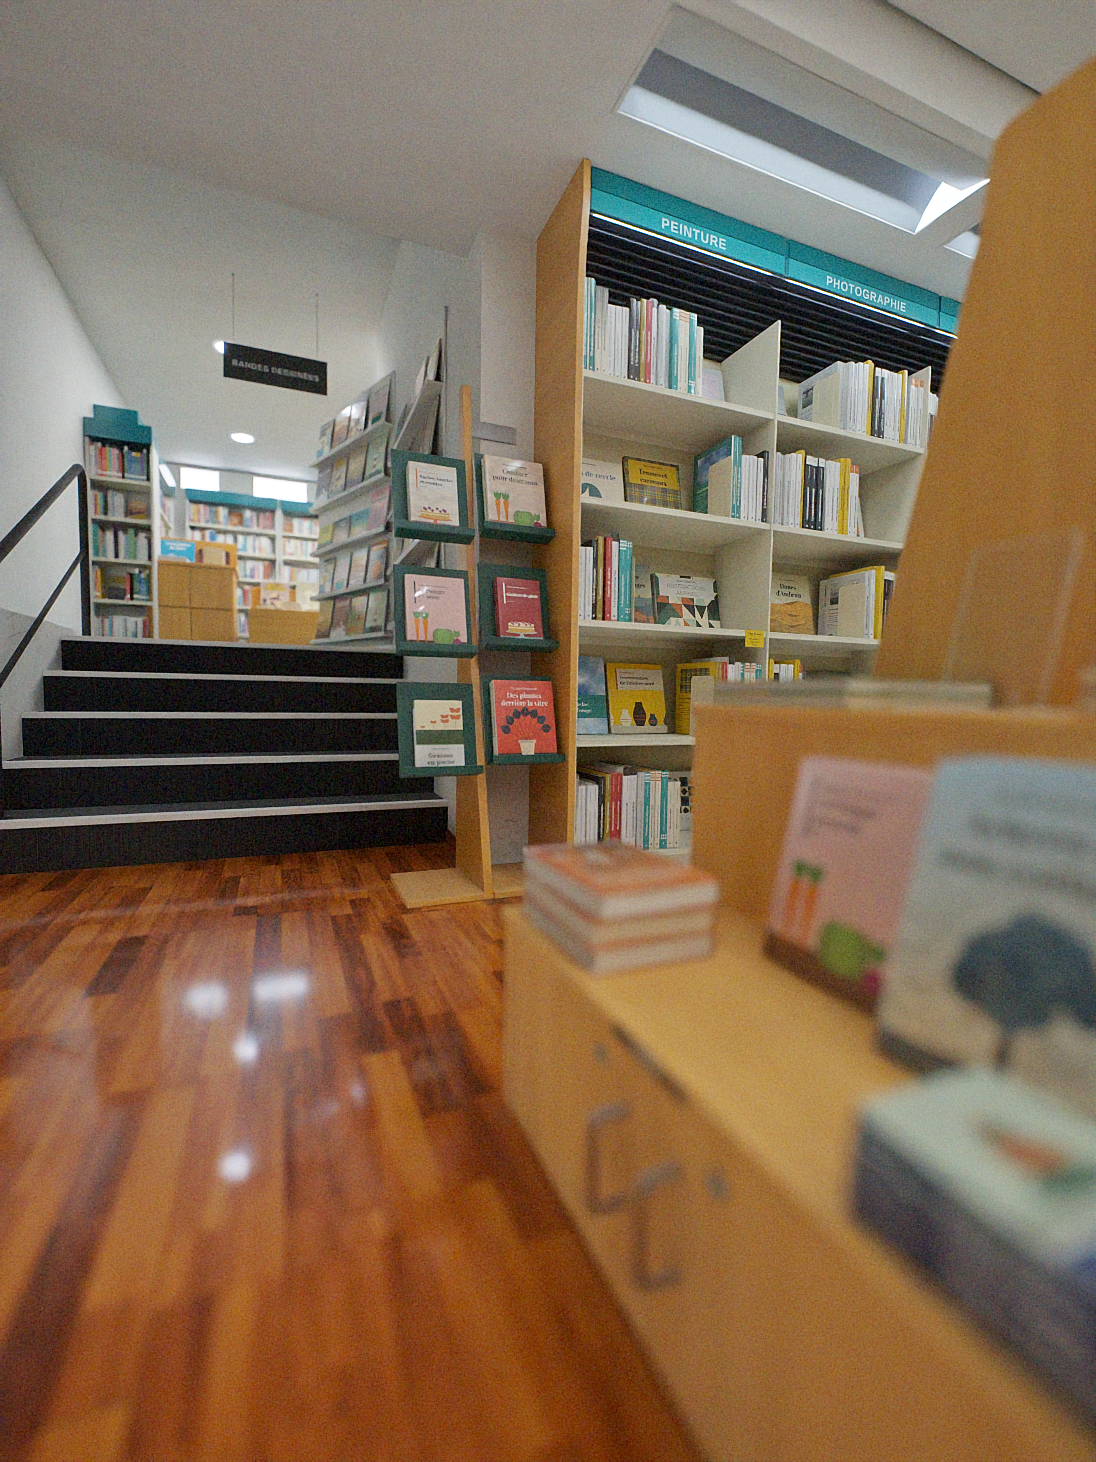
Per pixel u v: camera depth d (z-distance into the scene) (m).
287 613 5.237
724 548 2.677
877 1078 0.552
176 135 1.946
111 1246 0.753
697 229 2.186
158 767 2.639
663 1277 0.559
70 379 4.384
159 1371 0.616
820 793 0.772
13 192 3.433
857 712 0.778
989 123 1.903
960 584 1.005
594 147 1.964
